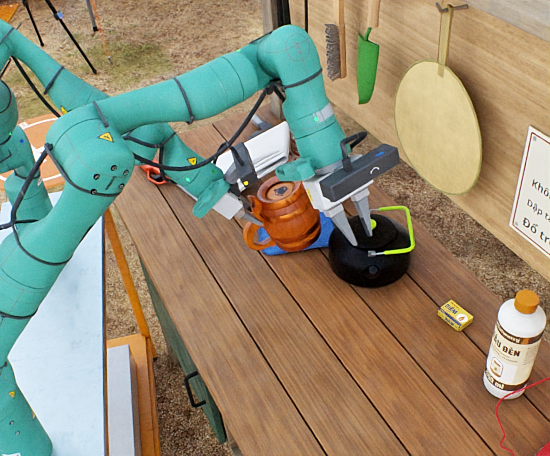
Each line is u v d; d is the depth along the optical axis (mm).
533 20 715
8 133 1266
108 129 791
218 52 4157
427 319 1252
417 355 1189
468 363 1165
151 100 833
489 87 1052
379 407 1111
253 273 1391
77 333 1373
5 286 844
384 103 1378
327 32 1360
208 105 847
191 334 1274
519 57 964
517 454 1019
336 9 1324
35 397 1252
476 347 1190
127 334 2389
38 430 1104
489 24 997
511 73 993
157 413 2115
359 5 1325
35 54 1065
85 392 1253
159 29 4533
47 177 3221
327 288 1339
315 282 1355
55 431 1189
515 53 968
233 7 4725
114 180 790
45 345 1354
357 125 3348
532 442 1032
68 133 775
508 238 1150
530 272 2453
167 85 835
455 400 1108
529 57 945
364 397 1130
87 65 4189
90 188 778
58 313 1422
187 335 1273
